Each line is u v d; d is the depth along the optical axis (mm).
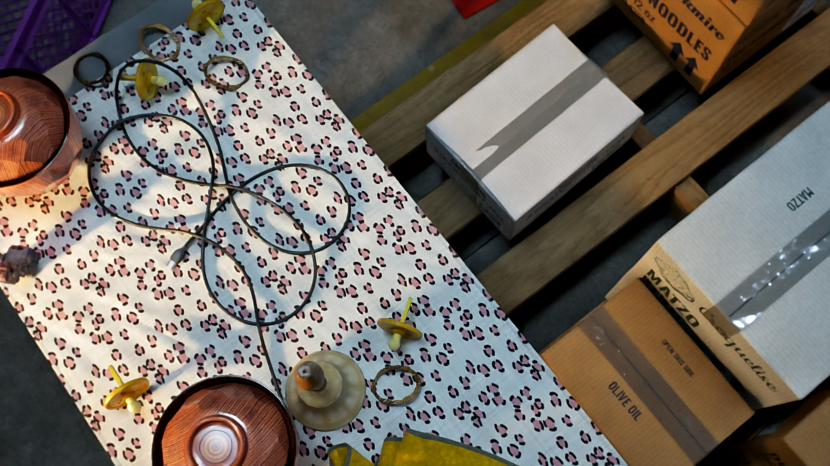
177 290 916
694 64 1682
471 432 870
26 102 853
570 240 1657
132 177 953
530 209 1547
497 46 1776
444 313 905
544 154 1567
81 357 898
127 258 927
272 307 909
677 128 1718
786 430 1273
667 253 1221
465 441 868
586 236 1659
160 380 890
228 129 967
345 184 947
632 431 1275
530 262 1646
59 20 1808
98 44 1001
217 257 926
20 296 917
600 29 1926
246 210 940
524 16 1795
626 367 1300
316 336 900
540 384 882
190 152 960
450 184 1693
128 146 963
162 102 978
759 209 1235
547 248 1653
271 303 911
